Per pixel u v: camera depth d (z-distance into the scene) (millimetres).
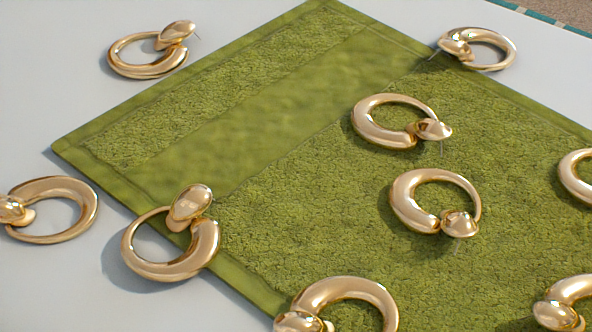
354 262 346
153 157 385
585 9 1487
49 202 368
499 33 458
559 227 362
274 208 365
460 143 397
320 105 413
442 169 379
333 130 401
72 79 427
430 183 378
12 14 465
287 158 387
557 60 450
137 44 449
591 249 354
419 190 375
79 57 440
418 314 329
